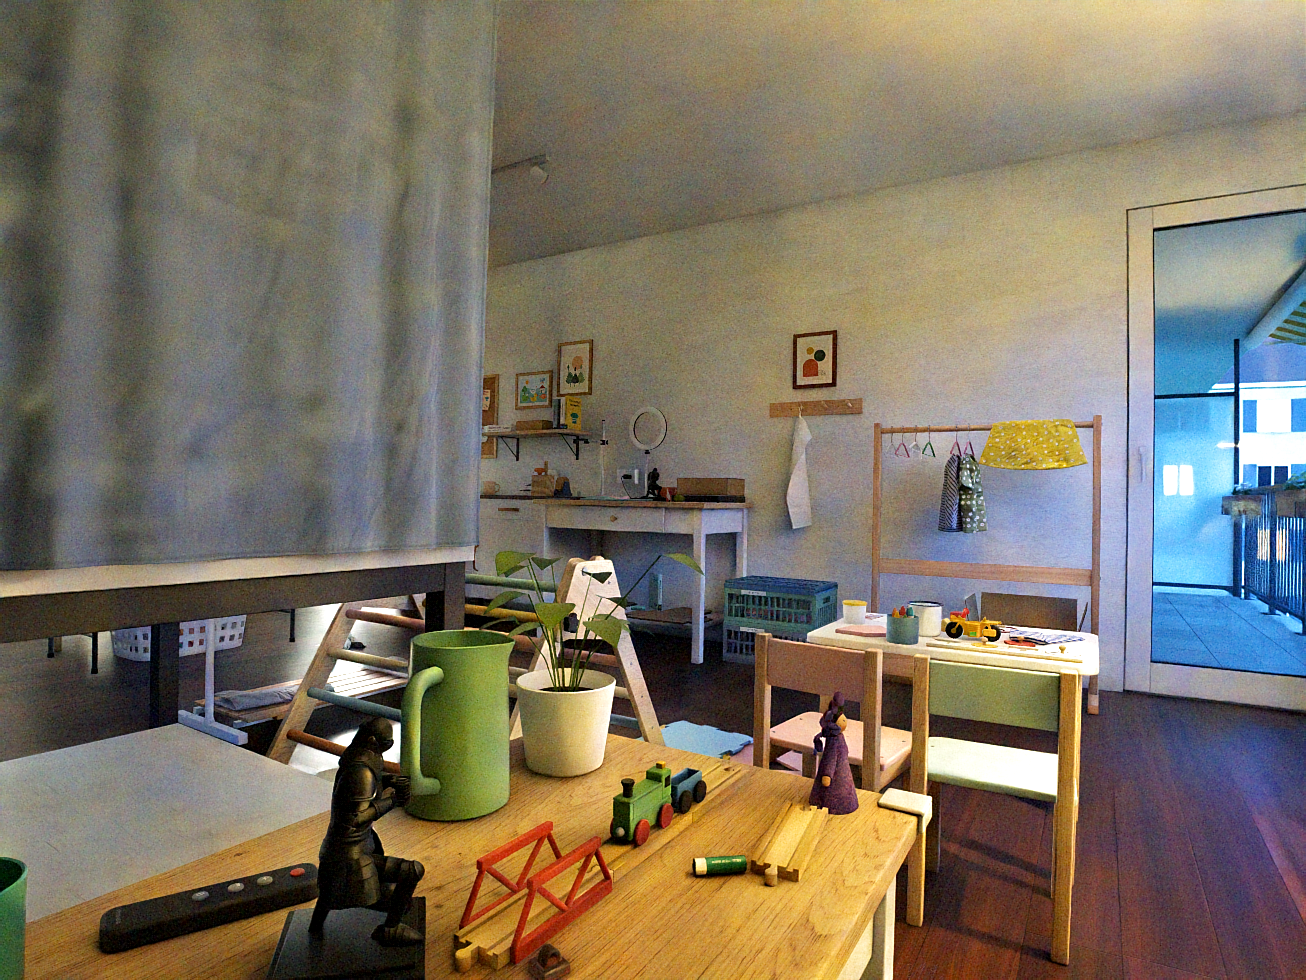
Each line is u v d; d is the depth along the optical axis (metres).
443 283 1.158
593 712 0.904
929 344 3.619
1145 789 2.048
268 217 0.910
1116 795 2.005
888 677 3.298
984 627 1.762
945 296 3.583
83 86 0.725
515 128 3.208
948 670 1.360
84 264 0.734
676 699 2.948
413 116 1.080
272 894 0.589
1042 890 1.500
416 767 0.721
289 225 0.927
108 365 0.760
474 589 4.588
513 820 0.777
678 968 0.532
